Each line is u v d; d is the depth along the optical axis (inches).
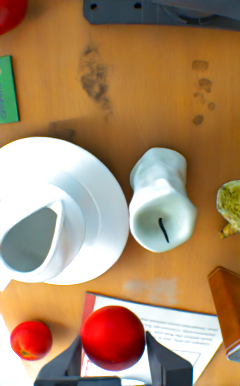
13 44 9.88
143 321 14.03
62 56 9.91
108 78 10.05
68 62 9.97
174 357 7.40
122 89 10.15
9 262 10.34
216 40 9.10
